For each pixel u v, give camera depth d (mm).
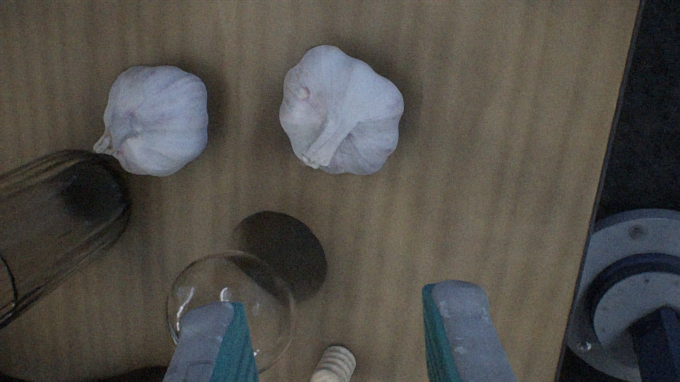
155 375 414
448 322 125
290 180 347
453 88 303
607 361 1273
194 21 329
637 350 1104
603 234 1181
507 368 113
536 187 309
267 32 319
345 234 349
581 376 1355
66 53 358
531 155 304
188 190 369
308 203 349
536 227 317
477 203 321
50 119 378
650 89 1110
